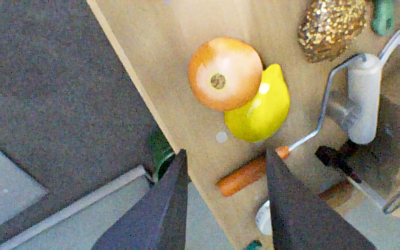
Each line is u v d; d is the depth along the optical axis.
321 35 0.366
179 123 0.400
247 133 0.367
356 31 0.377
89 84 1.147
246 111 0.357
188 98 0.382
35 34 0.957
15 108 1.072
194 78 0.312
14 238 1.417
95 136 1.293
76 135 1.251
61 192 1.391
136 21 0.300
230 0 0.327
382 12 0.406
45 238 1.373
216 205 0.543
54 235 1.369
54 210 1.437
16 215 1.358
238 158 0.490
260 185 0.562
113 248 0.092
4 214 1.307
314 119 0.513
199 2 0.315
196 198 1.389
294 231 0.099
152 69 0.339
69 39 1.018
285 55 0.404
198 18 0.325
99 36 1.056
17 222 1.384
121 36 0.303
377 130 0.586
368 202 1.107
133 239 0.096
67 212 1.425
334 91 0.492
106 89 1.189
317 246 0.086
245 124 0.361
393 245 0.968
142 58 0.327
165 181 0.126
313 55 0.400
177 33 0.326
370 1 0.408
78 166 1.346
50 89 1.092
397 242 0.969
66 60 1.056
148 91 0.354
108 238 0.096
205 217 1.309
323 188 0.683
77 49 1.050
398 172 0.588
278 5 0.354
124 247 0.092
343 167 0.555
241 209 0.585
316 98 0.483
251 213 0.610
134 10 0.293
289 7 0.362
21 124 1.118
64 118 1.184
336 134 0.572
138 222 0.103
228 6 0.330
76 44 1.038
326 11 0.352
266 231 0.609
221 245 1.199
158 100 0.367
